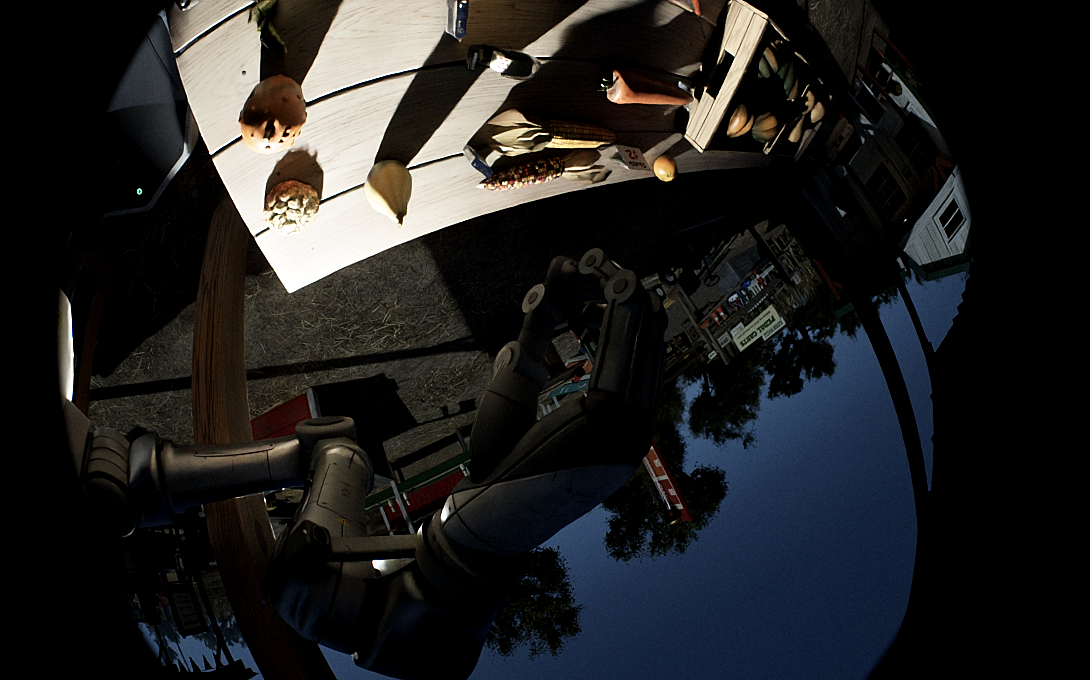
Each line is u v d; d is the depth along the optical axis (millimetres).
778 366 26681
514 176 507
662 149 670
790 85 434
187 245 681
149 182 308
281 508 2425
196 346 401
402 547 140
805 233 4361
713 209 3080
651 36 377
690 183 2340
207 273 471
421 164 433
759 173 2889
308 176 332
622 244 2669
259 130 190
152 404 925
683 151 713
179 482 187
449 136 412
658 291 4184
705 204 2856
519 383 150
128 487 113
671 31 373
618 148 590
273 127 200
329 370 1894
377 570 153
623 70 398
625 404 115
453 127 402
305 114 233
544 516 125
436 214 527
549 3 287
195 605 1601
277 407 1826
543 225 1905
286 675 211
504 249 1909
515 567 150
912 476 590
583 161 537
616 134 566
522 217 1747
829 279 3427
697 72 478
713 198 2831
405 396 2902
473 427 144
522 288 2419
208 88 147
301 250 415
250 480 276
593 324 192
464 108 384
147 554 1178
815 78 511
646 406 129
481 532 129
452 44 293
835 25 867
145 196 317
